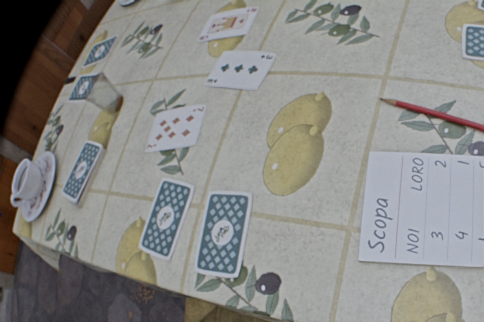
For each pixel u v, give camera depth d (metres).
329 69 0.400
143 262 0.357
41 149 0.406
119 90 0.416
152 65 0.421
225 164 0.378
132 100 0.408
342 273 0.350
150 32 0.440
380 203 0.357
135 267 0.356
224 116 0.392
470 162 0.364
